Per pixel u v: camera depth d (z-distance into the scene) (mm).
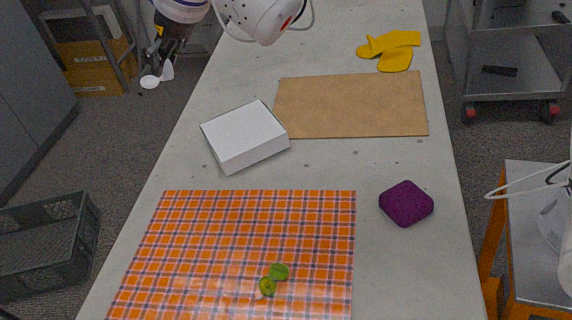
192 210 992
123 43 2906
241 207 975
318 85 1286
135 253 925
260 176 1042
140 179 2232
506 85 2050
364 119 1134
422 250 823
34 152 2383
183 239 933
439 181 943
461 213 872
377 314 744
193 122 1253
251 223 936
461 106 2266
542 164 980
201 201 1009
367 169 1004
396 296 763
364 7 1637
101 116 2741
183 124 1253
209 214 975
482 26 1845
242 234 918
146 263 900
